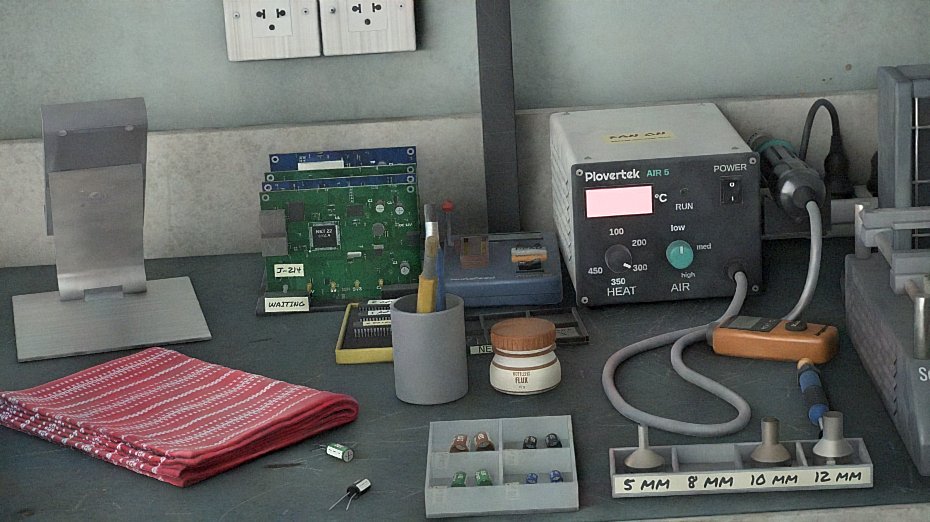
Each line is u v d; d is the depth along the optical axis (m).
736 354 1.704
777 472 1.443
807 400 1.571
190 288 1.951
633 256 1.818
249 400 1.639
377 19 2.014
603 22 2.051
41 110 1.750
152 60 2.051
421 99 2.067
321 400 1.591
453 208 2.063
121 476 1.538
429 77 2.061
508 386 1.649
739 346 1.700
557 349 1.750
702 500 1.440
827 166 2.015
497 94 1.988
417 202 1.896
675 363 1.681
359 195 1.856
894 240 1.786
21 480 1.541
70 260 1.908
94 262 1.919
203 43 2.048
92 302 1.926
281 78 2.058
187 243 2.066
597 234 1.812
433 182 2.056
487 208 2.017
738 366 1.687
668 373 1.681
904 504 1.421
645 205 1.807
